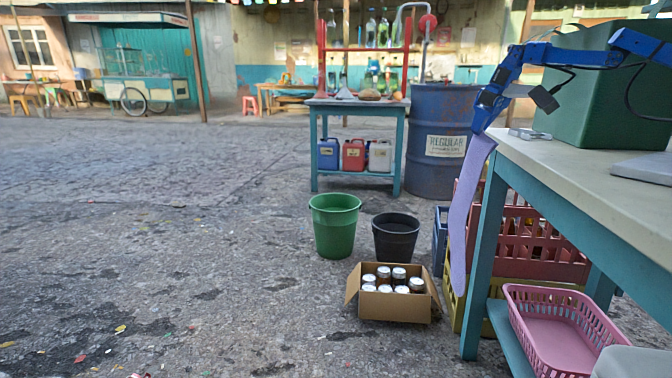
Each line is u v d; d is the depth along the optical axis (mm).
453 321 1250
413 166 2646
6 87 9822
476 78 7678
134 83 7297
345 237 1700
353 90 8217
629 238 355
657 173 455
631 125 653
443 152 2464
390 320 1264
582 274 1097
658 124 645
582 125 676
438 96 2357
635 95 636
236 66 8504
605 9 6886
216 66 8594
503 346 899
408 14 7483
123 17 6608
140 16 6545
